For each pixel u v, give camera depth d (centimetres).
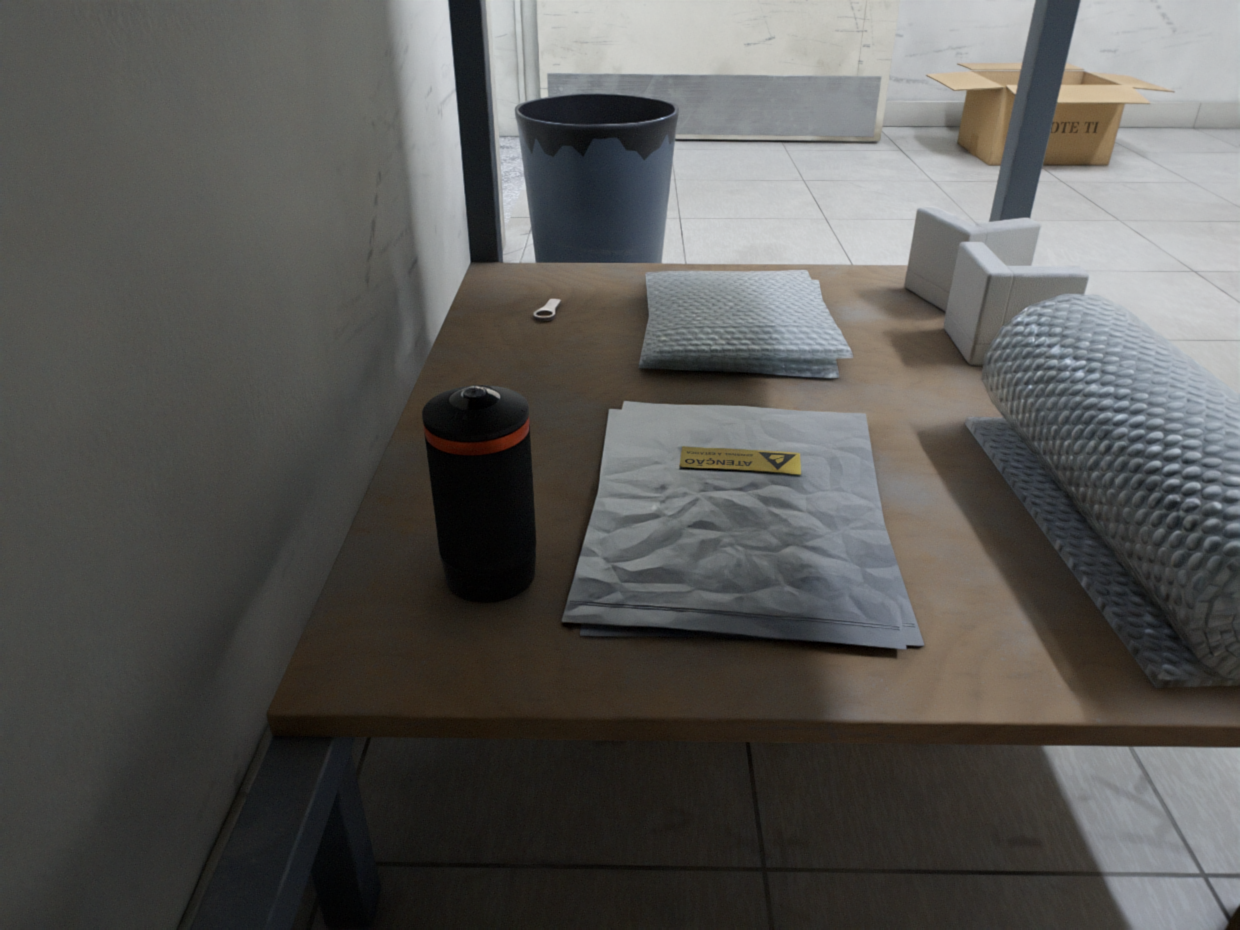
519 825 66.9
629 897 62.1
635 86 243.3
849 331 92.9
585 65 241.3
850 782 70.1
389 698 50.6
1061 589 58.5
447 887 62.7
